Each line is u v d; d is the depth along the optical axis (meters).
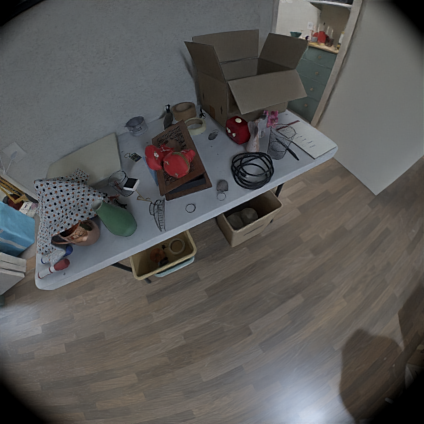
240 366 0.719
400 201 1.100
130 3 0.341
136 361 0.763
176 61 0.570
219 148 0.568
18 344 0.762
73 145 0.639
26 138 0.496
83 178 0.489
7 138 0.446
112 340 0.833
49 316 0.908
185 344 0.810
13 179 0.568
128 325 0.883
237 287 0.961
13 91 0.354
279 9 1.485
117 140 0.663
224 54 0.565
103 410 0.578
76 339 0.828
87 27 0.344
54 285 0.371
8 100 0.362
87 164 0.559
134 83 0.571
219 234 1.163
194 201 0.459
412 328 0.598
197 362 0.751
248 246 1.093
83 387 0.652
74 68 0.423
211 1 0.418
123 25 0.390
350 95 0.986
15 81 0.337
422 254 0.829
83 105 0.539
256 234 1.119
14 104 0.385
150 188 0.502
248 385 0.655
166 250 0.946
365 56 0.722
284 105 0.635
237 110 0.559
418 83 0.523
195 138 0.614
